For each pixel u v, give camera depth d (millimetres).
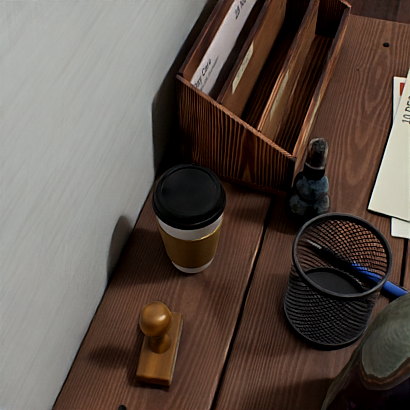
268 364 562
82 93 460
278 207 668
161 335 514
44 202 439
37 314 470
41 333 485
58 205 463
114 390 550
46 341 499
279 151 622
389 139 717
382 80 785
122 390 549
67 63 425
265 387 550
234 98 657
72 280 524
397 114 741
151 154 665
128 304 600
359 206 667
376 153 712
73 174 477
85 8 433
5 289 411
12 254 410
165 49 630
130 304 600
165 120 688
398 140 716
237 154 647
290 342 575
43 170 426
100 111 501
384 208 658
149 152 656
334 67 786
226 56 695
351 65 802
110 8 475
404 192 671
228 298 603
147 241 643
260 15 688
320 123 741
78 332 567
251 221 657
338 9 783
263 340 576
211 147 653
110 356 569
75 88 446
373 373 390
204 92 652
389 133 730
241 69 651
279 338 577
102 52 479
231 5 695
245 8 730
